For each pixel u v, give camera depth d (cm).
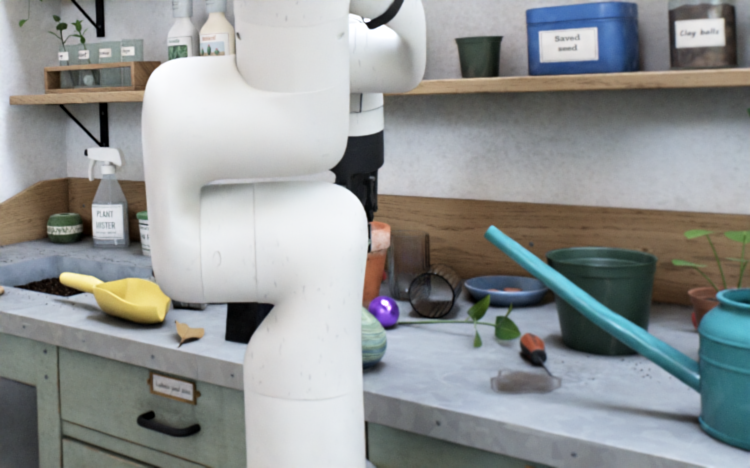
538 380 105.7
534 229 151.7
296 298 72.1
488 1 158.9
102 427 138.8
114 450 138.0
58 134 231.9
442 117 165.0
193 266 72.0
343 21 67.4
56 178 231.0
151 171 70.3
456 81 142.6
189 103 68.5
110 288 144.6
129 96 190.9
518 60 155.5
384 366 113.3
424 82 146.2
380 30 98.4
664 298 138.7
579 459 88.9
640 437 88.4
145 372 132.5
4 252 205.5
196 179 70.7
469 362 113.6
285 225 71.7
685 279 136.8
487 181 159.6
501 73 157.6
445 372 110.1
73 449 143.4
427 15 166.5
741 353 84.5
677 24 126.6
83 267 193.0
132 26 217.1
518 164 155.9
